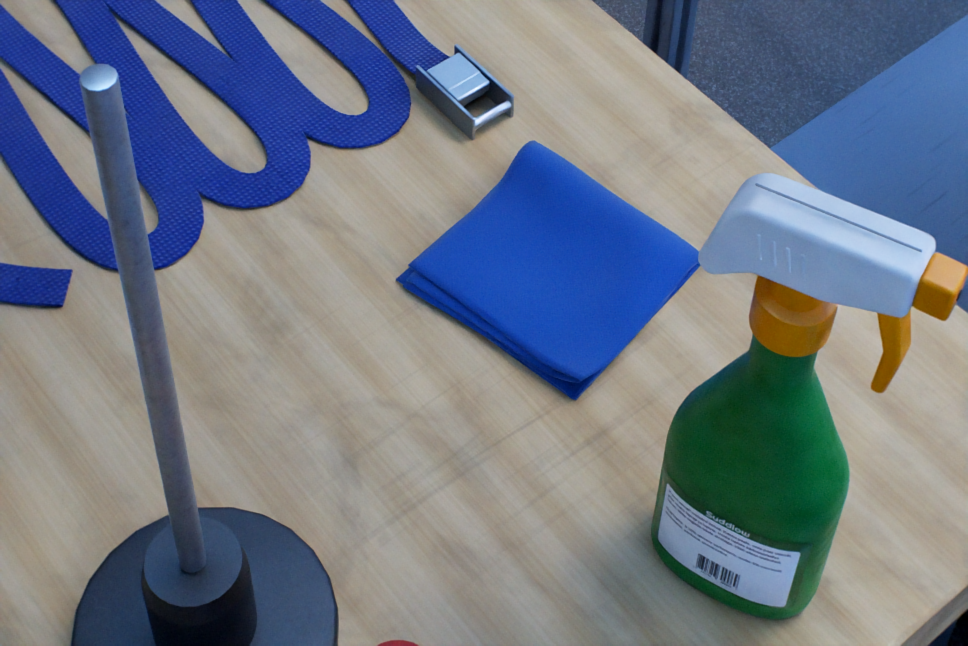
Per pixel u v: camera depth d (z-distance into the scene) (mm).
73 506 785
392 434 816
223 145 937
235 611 700
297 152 931
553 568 771
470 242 885
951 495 802
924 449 818
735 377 678
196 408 823
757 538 711
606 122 957
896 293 595
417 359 845
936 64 2004
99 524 780
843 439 821
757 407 670
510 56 990
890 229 601
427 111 959
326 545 776
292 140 937
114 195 532
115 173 525
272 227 899
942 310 594
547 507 792
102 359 840
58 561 767
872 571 774
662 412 828
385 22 1002
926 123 1940
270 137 938
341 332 855
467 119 937
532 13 1014
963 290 1781
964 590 777
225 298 867
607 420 825
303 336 853
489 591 762
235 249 889
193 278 875
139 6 1005
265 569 753
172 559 699
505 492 796
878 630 755
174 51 981
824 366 849
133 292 566
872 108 1954
